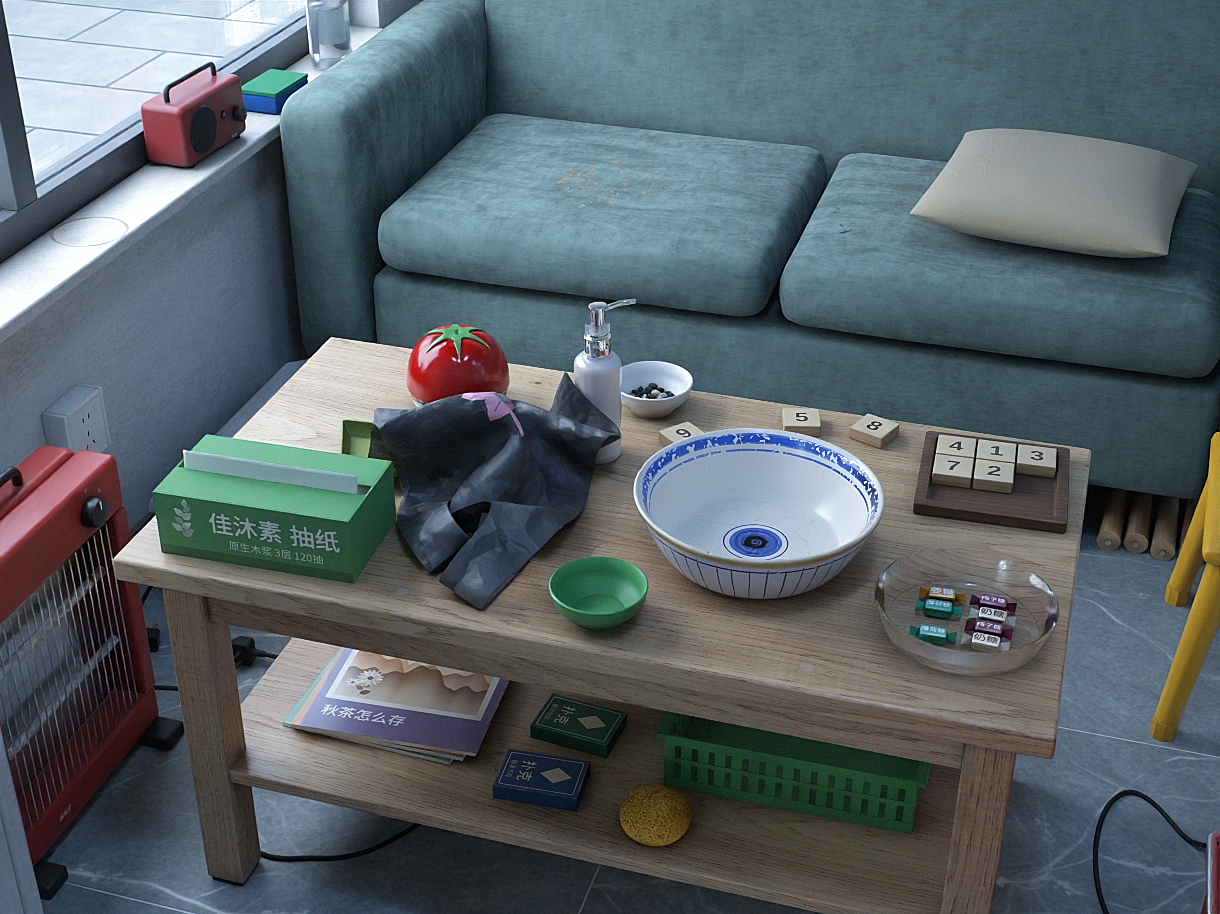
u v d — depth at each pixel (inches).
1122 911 73.52
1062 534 66.81
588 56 112.41
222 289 98.98
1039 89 104.93
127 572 65.22
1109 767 81.47
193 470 65.42
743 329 95.75
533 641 60.95
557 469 69.89
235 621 66.93
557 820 68.69
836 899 65.04
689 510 67.18
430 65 105.67
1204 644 80.32
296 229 99.90
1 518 71.48
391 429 65.78
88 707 80.16
